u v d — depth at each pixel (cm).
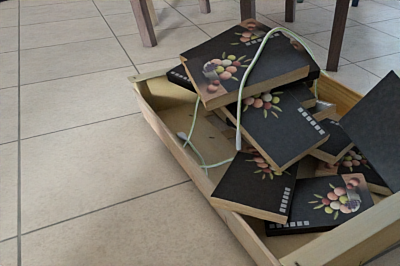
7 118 57.3
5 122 56.3
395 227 31.6
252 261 35.8
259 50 38.9
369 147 41.0
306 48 44.5
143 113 55.6
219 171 46.2
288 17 99.9
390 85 38.9
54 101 62.1
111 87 66.7
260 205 32.4
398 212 30.2
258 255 32.1
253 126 38.0
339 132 45.3
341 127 44.1
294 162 38.7
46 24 96.7
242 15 70.1
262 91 38.5
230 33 44.9
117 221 39.9
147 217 40.5
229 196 32.2
